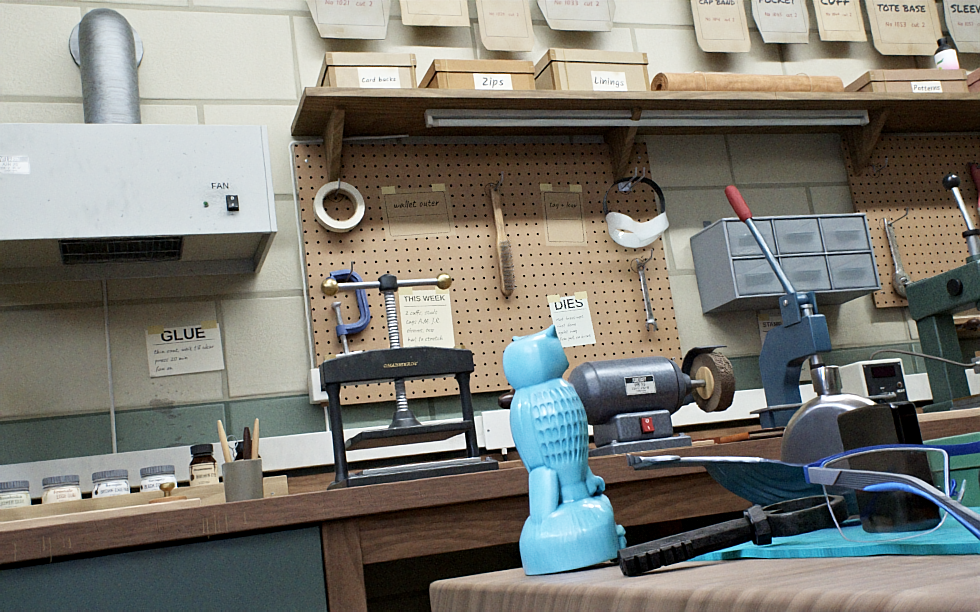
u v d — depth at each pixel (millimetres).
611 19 2701
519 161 2546
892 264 2835
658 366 2033
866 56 3002
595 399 1973
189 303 2243
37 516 1891
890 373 2398
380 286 1915
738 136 2802
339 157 2333
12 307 2133
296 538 1634
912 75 2765
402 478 1754
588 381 1980
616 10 2766
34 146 1921
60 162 1929
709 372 2094
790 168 2832
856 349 2768
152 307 2217
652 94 2475
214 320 2248
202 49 2379
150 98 2317
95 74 2140
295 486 2205
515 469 1736
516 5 2620
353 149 2415
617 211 2602
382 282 1912
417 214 2429
